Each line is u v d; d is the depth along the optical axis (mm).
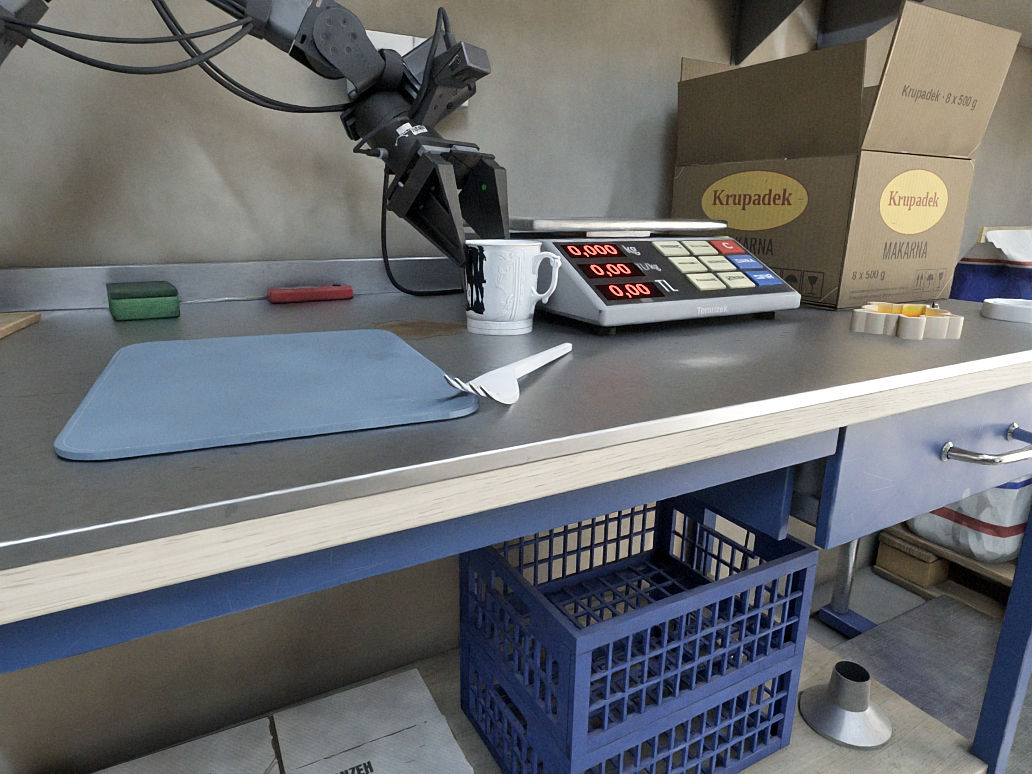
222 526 278
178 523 268
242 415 372
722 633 944
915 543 1710
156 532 265
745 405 426
